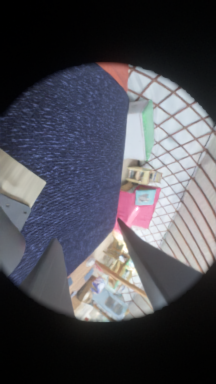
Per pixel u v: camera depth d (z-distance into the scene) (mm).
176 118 1236
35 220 212
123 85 333
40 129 165
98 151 337
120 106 356
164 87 884
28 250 207
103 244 2348
